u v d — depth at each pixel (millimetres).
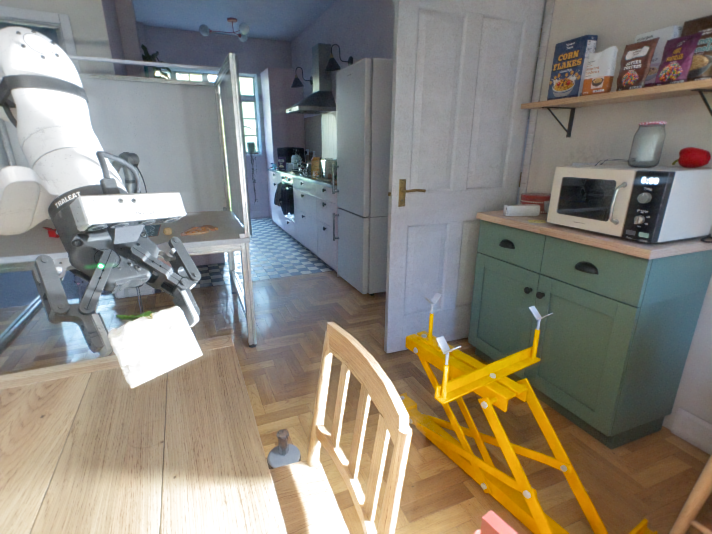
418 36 1975
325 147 5549
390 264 2281
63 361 2403
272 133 6163
